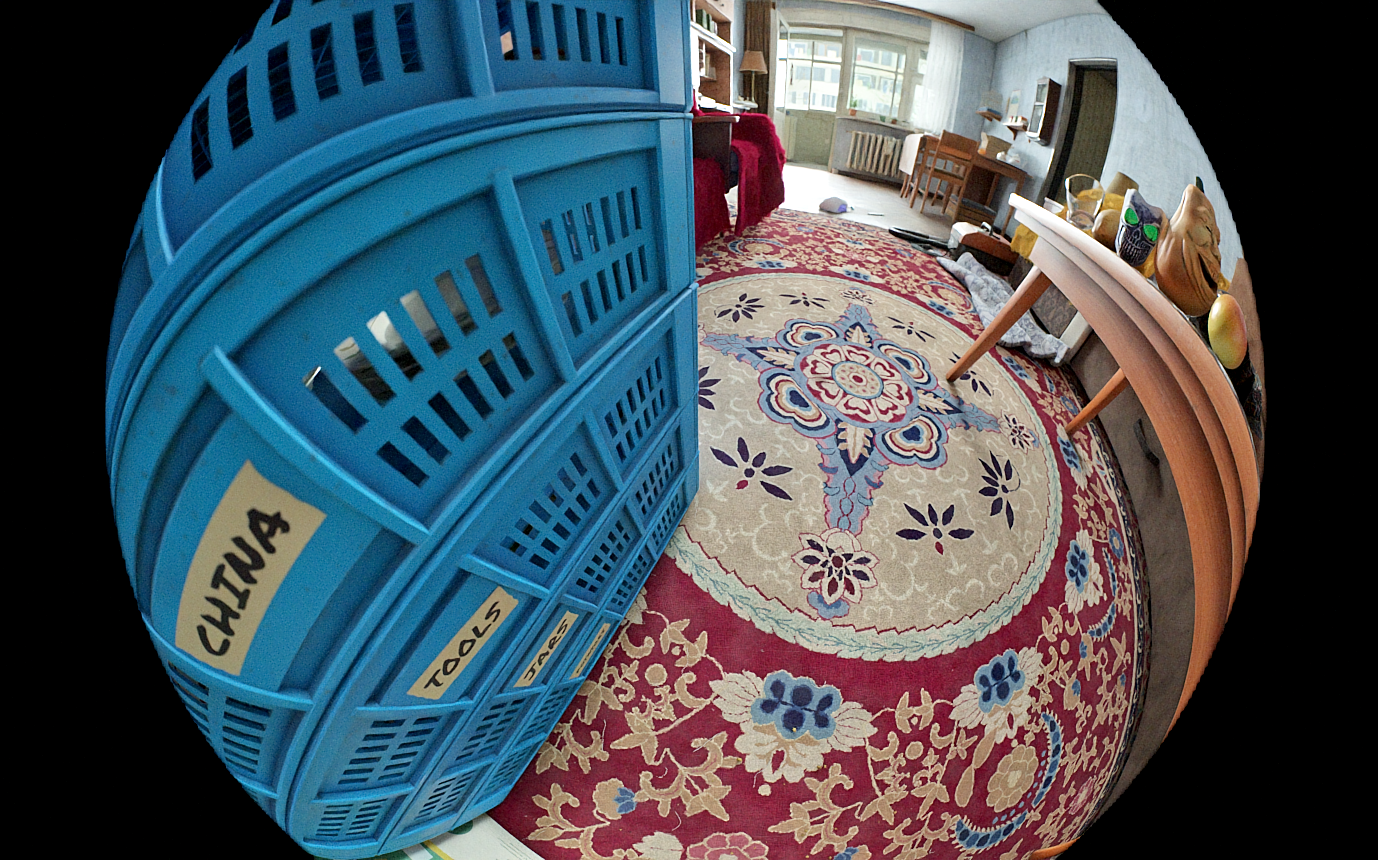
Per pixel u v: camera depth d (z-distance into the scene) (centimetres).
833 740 26.8
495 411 12.4
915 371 73.0
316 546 5.6
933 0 100.6
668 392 28.7
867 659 33.7
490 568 13.5
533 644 20.0
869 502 50.4
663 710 31.7
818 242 138.2
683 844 18.1
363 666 6.7
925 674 30.3
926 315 92.7
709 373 74.4
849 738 26.6
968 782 16.1
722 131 97.8
